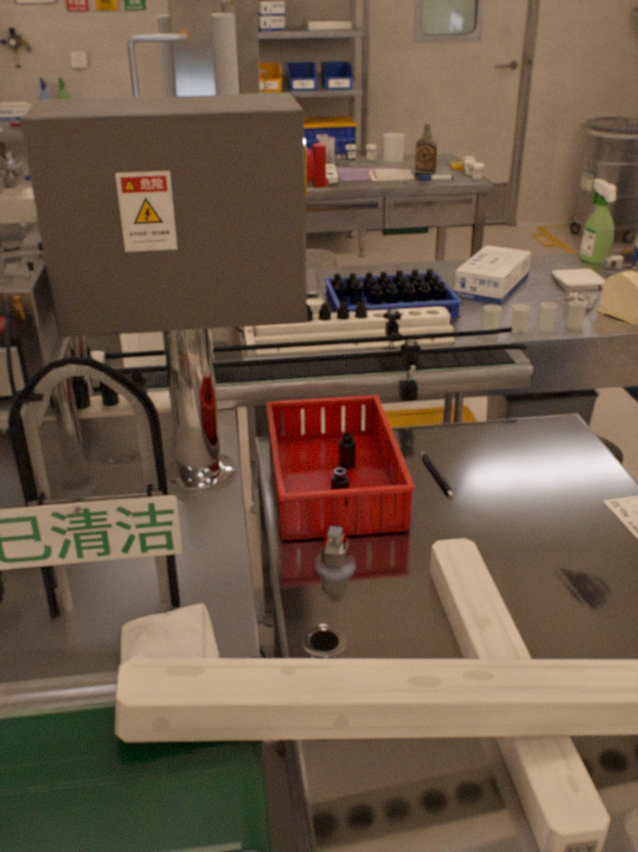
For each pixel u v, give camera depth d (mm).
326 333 1847
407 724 811
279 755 1850
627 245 5159
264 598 2165
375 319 1864
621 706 841
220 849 694
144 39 1488
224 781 752
